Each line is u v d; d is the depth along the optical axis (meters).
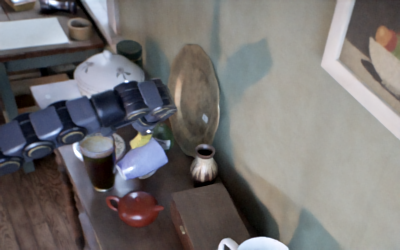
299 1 0.929
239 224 1.240
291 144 1.100
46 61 2.146
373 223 0.927
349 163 0.937
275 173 1.205
